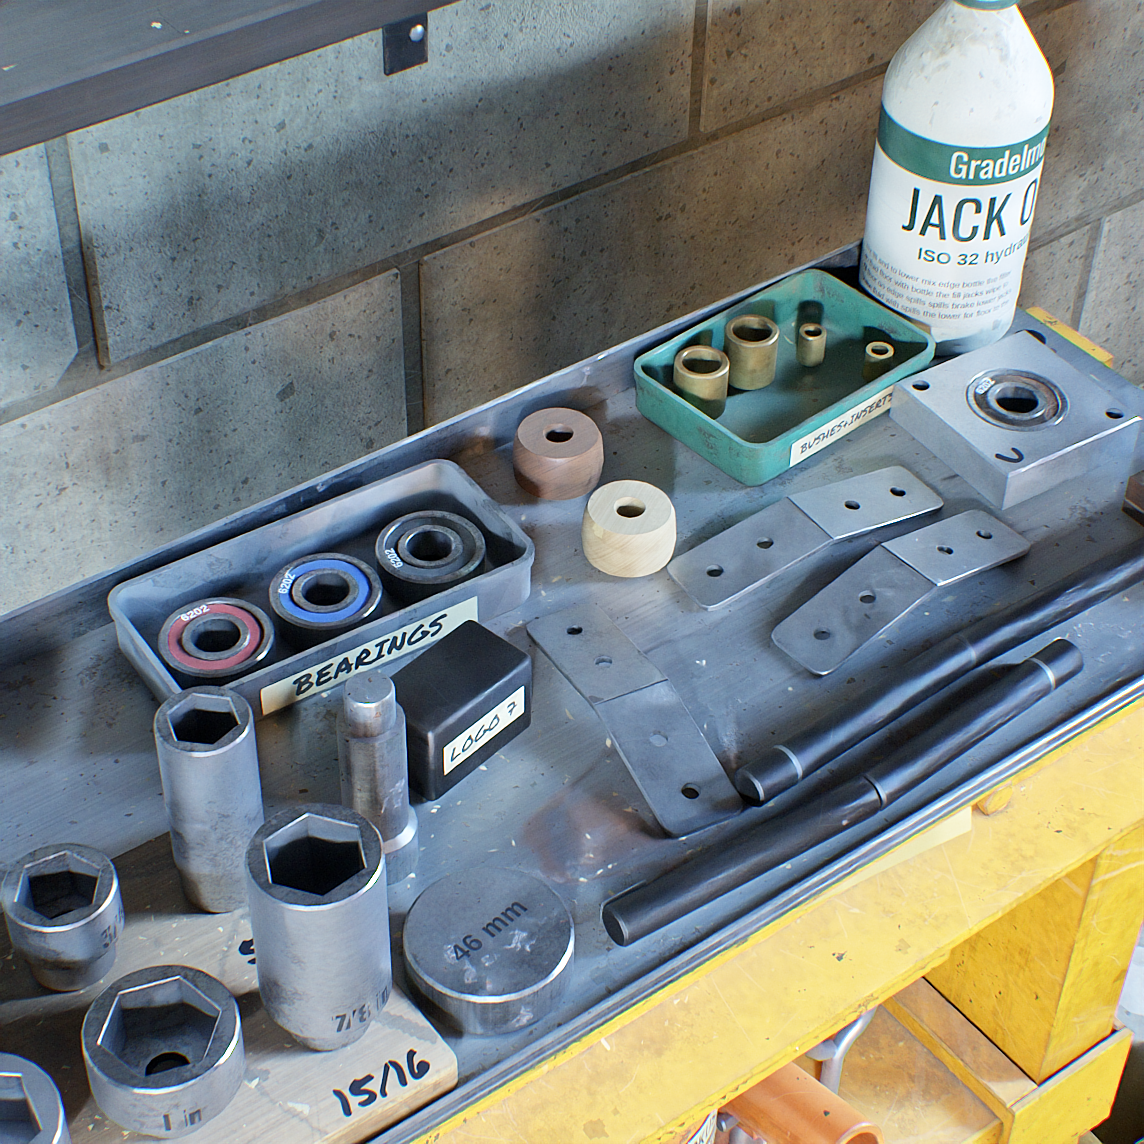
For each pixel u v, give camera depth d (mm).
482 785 666
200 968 599
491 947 601
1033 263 1671
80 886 597
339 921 539
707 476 772
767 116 1403
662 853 648
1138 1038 1684
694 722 675
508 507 758
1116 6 1555
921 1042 986
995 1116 960
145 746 674
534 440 755
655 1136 666
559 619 714
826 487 758
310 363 1273
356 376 1301
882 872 735
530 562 709
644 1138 664
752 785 654
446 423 758
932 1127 955
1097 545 750
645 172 1359
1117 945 927
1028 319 843
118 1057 561
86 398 1189
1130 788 768
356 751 602
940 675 689
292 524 719
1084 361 825
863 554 744
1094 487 772
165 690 672
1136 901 912
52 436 1187
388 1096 571
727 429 789
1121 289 1770
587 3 1249
